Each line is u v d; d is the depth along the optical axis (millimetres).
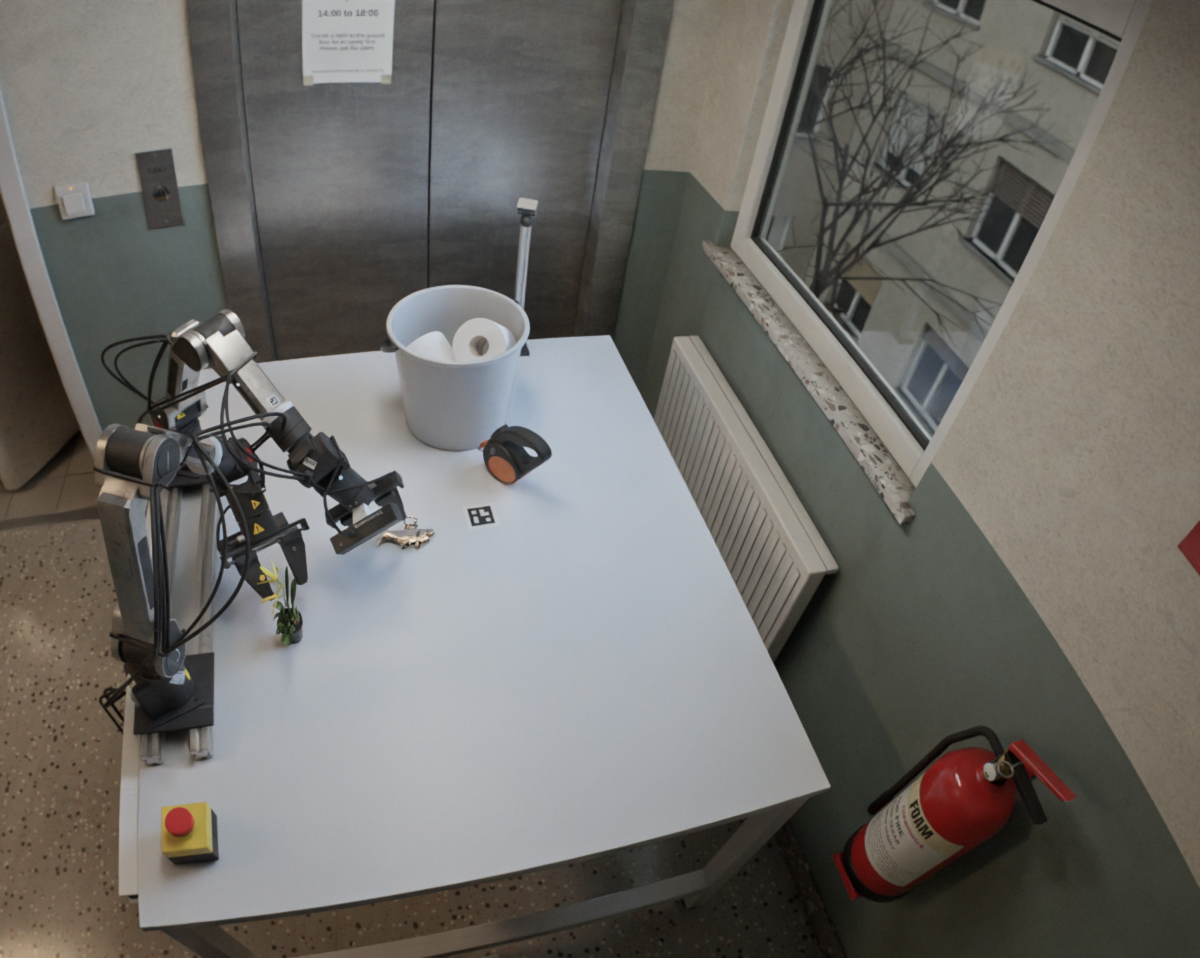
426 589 1285
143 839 913
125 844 905
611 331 2229
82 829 1559
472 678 1181
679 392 1953
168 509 1287
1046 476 951
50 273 1573
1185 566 742
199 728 1020
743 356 1772
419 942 1359
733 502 1730
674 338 1944
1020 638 1024
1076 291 854
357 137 1673
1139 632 815
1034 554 987
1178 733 755
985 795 956
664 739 1152
